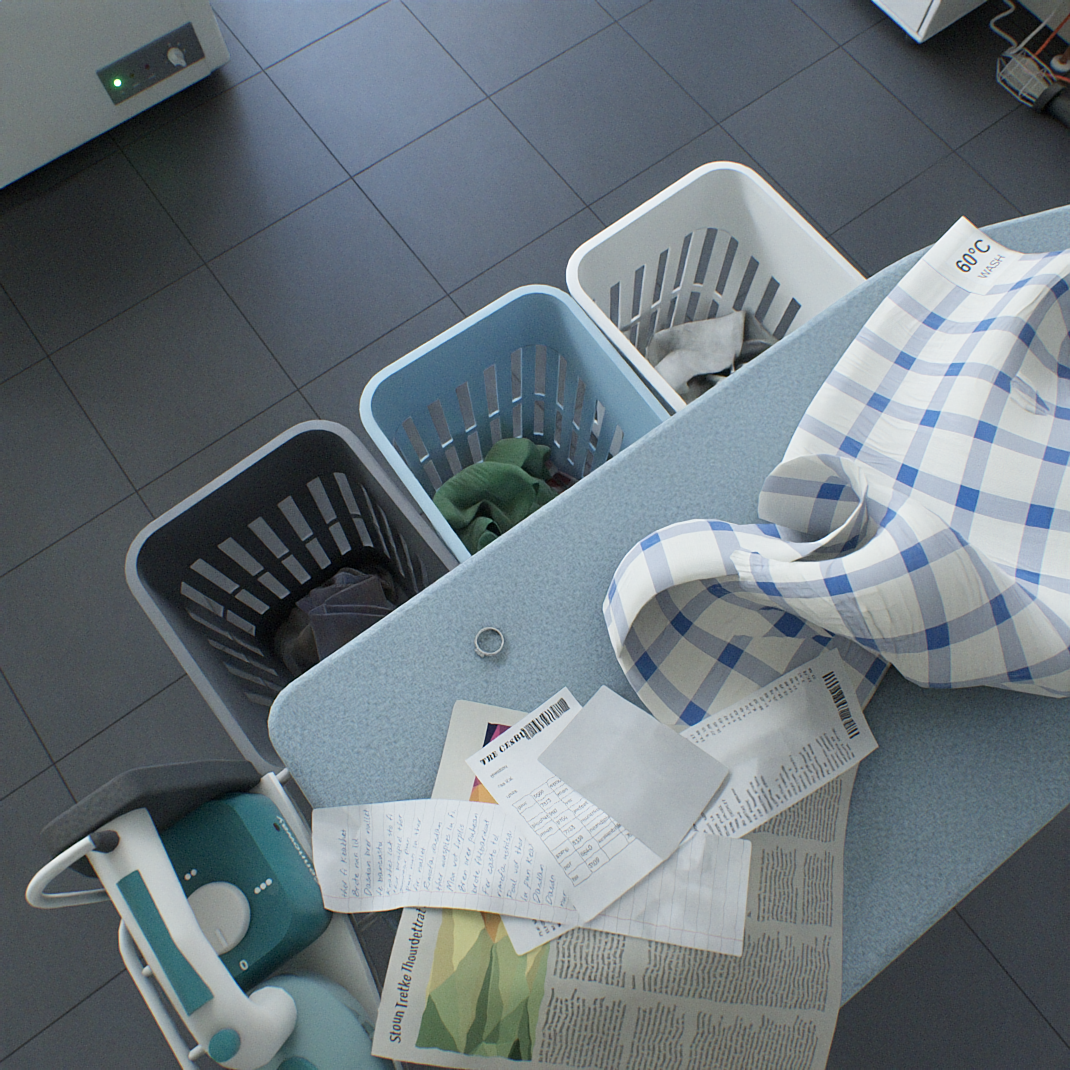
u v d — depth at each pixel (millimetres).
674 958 542
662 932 545
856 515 571
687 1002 543
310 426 1214
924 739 617
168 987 449
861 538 589
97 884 1470
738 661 606
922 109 1946
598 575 652
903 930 580
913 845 596
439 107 1949
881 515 578
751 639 608
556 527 663
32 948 1441
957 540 548
